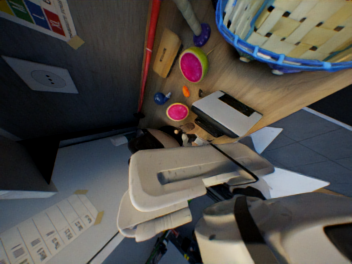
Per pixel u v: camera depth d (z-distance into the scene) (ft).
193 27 0.525
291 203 0.233
